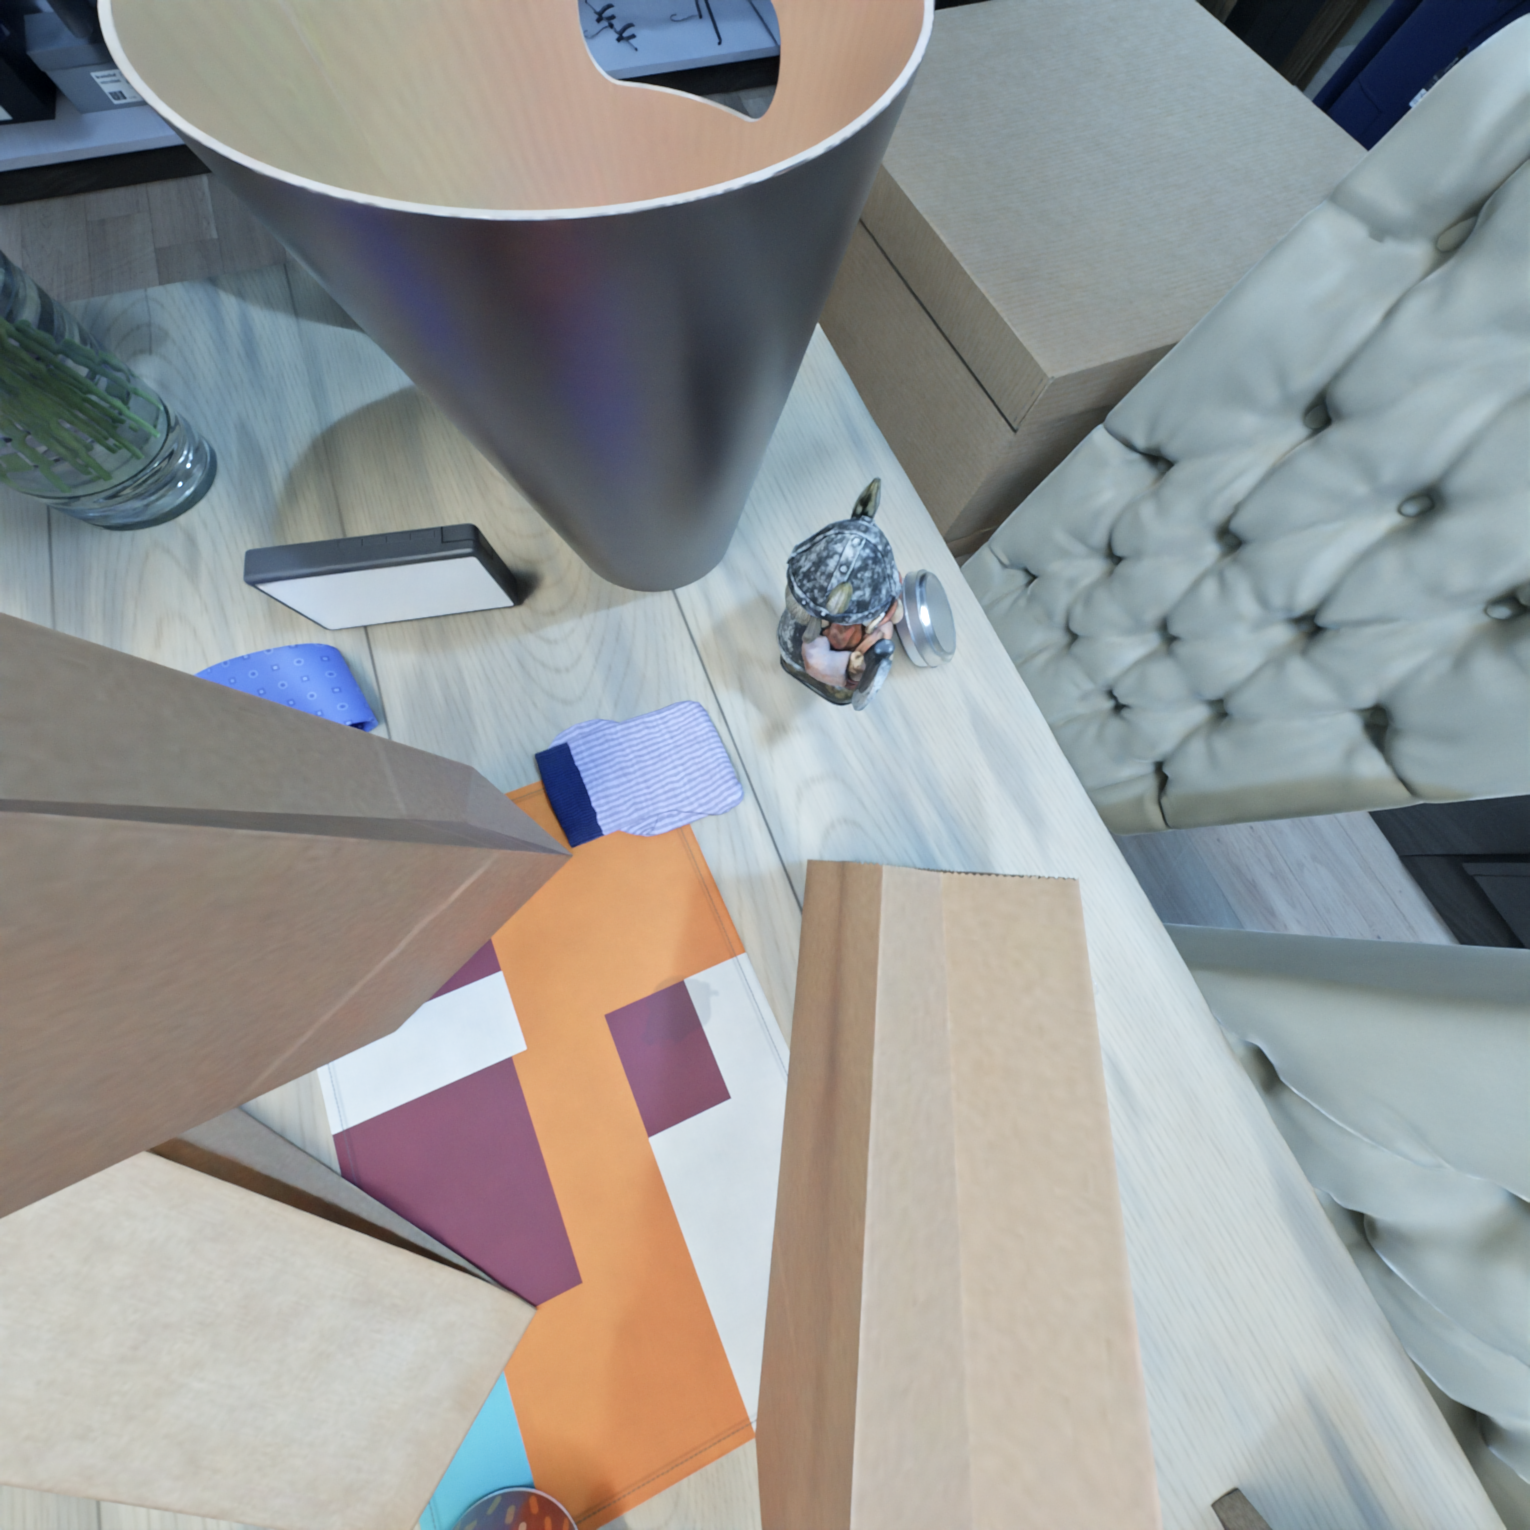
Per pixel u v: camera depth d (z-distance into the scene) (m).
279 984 0.171
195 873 0.109
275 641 0.375
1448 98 0.298
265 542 0.396
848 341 1.217
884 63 0.178
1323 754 0.456
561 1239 0.284
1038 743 0.375
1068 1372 0.159
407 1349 0.261
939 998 0.202
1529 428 0.313
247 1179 0.276
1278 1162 0.308
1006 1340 0.167
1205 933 0.414
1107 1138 0.169
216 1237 0.250
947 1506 0.155
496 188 0.260
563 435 0.205
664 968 0.323
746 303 0.165
